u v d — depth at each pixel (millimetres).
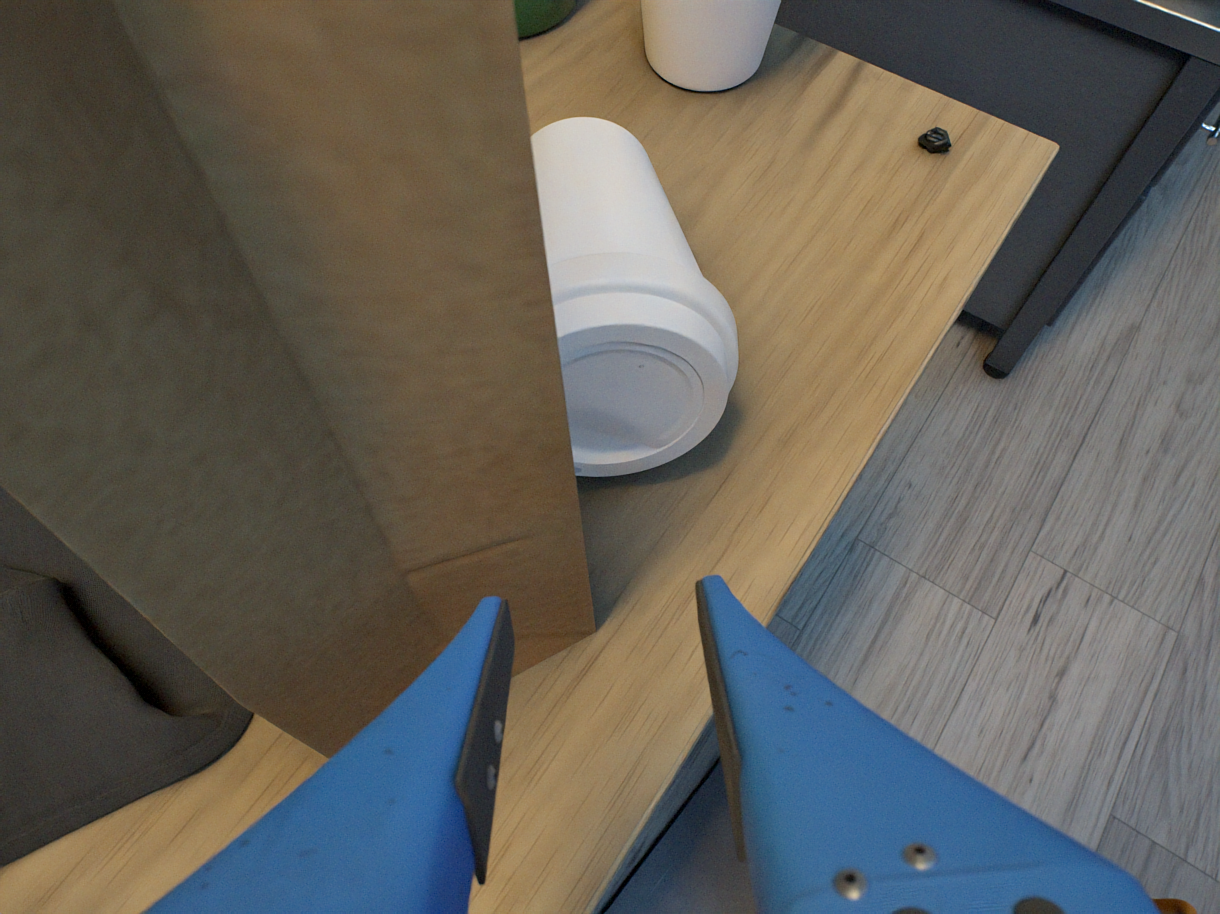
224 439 144
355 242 131
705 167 409
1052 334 1290
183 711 285
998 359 1221
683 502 327
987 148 417
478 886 265
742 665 124
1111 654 1062
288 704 217
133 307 116
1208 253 1368
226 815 274
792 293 374
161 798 276
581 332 260
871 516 1146
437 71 107
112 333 114
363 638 221
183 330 126
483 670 131
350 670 228
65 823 269
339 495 182
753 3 387
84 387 114
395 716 120
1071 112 919
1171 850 959
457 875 104
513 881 266
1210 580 1109
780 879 89
